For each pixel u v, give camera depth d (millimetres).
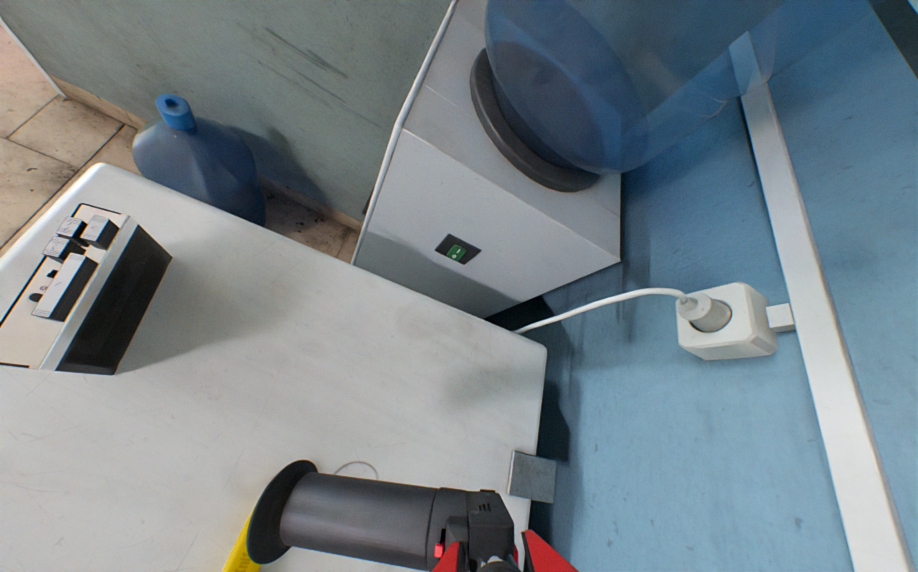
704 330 328
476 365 401
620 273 519
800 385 278
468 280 557
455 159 316
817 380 259
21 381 225
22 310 183
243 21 631
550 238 393
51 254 189
